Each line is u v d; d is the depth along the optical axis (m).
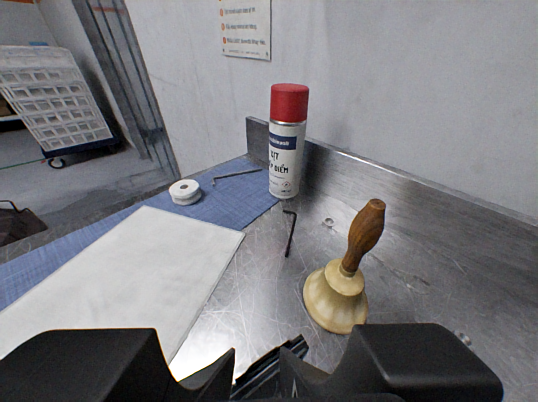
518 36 0.230
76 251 0.286
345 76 0.380
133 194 1.804
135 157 2.358
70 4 1.576
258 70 0.524
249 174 0.471
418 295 0.256
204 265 0.276
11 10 2.715
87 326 0.212
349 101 0.395
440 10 0.263
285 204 0.391
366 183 0.348
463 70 0.272
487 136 0.282
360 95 0.376
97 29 1.640
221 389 0.084
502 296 0.260
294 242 0.317
